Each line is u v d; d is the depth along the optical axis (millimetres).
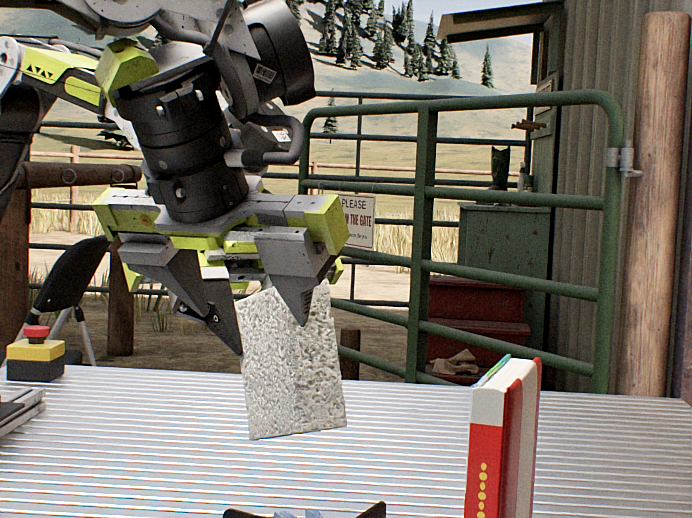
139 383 1571
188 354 5714
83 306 7420
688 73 2883
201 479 1104
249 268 844
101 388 1526
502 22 5558
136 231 706
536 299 5217
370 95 6029
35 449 1192
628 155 2646
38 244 6216
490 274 3123
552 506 1064
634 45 3494
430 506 1054
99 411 1386
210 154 625
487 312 4935
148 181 629
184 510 1007
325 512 1015
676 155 2686
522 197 2990
